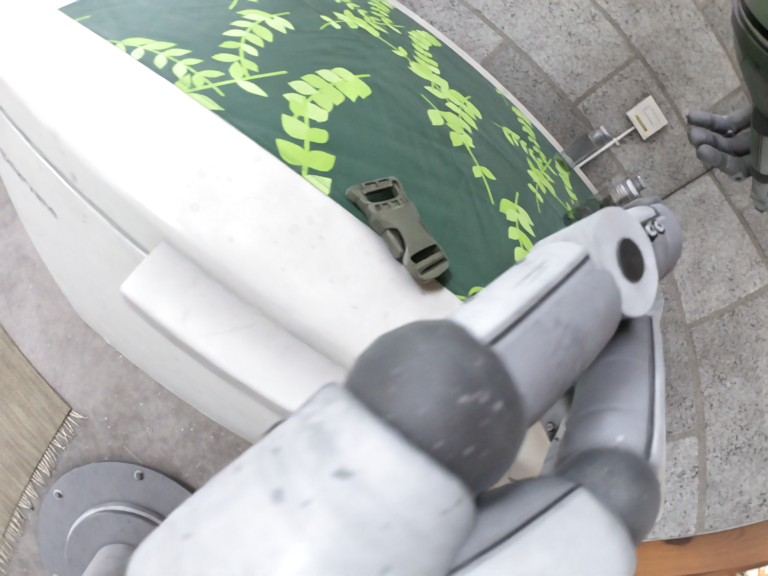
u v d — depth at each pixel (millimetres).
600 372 51
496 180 315
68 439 549
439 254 203
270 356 157
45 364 579
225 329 149
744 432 288
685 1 345
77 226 201
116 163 126
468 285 222
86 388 632
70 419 571
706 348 437
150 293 135
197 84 167
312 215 176
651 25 436
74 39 122
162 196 135
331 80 239
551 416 99
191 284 148
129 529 466
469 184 280
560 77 635
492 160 332
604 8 465
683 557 263
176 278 145
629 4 428
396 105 274
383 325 173
